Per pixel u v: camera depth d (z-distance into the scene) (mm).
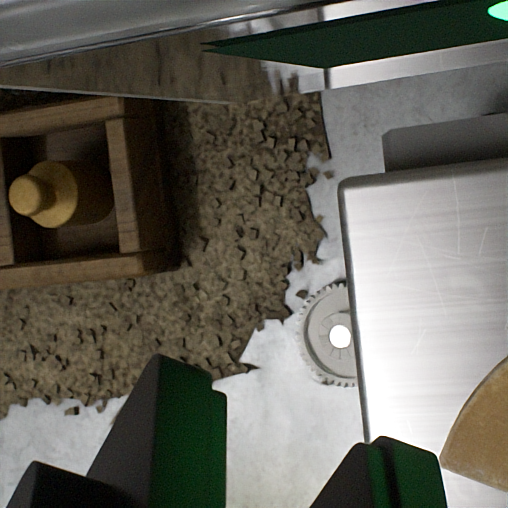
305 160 541
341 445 545
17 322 611
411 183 412
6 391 620
